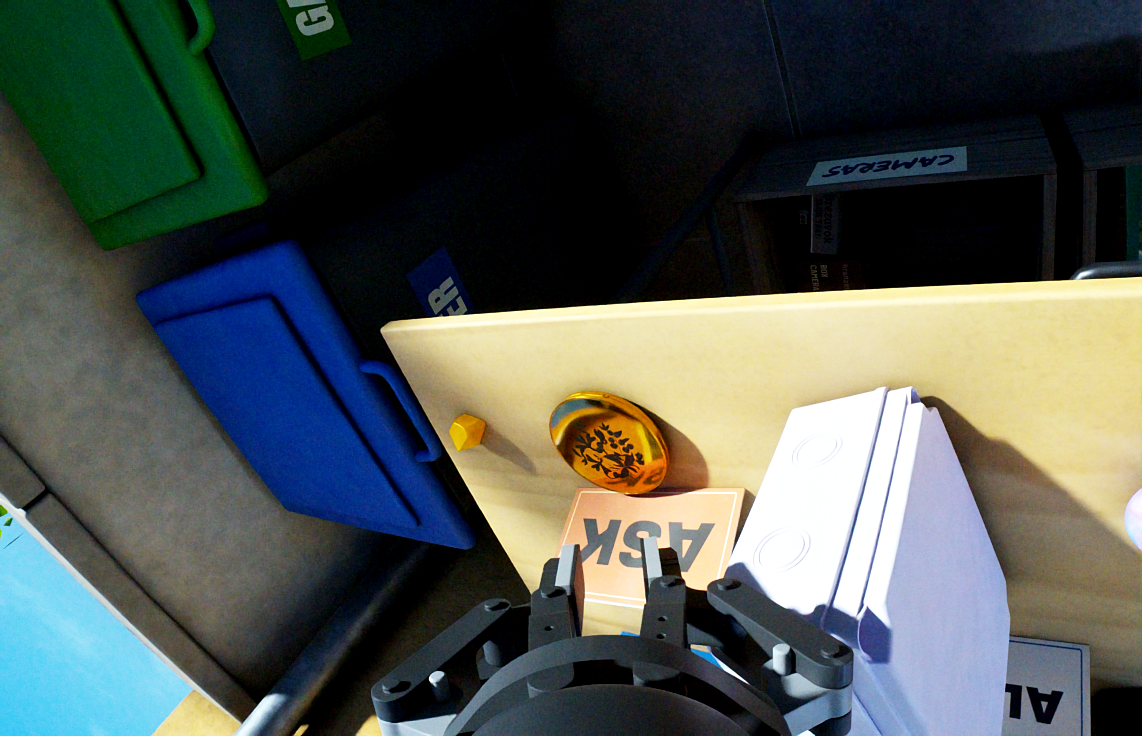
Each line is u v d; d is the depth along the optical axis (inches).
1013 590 13.30
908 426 10.56
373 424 26.30
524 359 16.27
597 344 14.79
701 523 15.44
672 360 14.04
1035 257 28.87
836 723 6.14
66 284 29.84
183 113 20.12
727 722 4.70
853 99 33.33
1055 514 11.65
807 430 12.07
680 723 4.42
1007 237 33.18
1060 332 9.65
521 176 35.19
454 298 30.24
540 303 36.06
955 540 10.68
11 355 27.72
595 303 41.01
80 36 19.55
